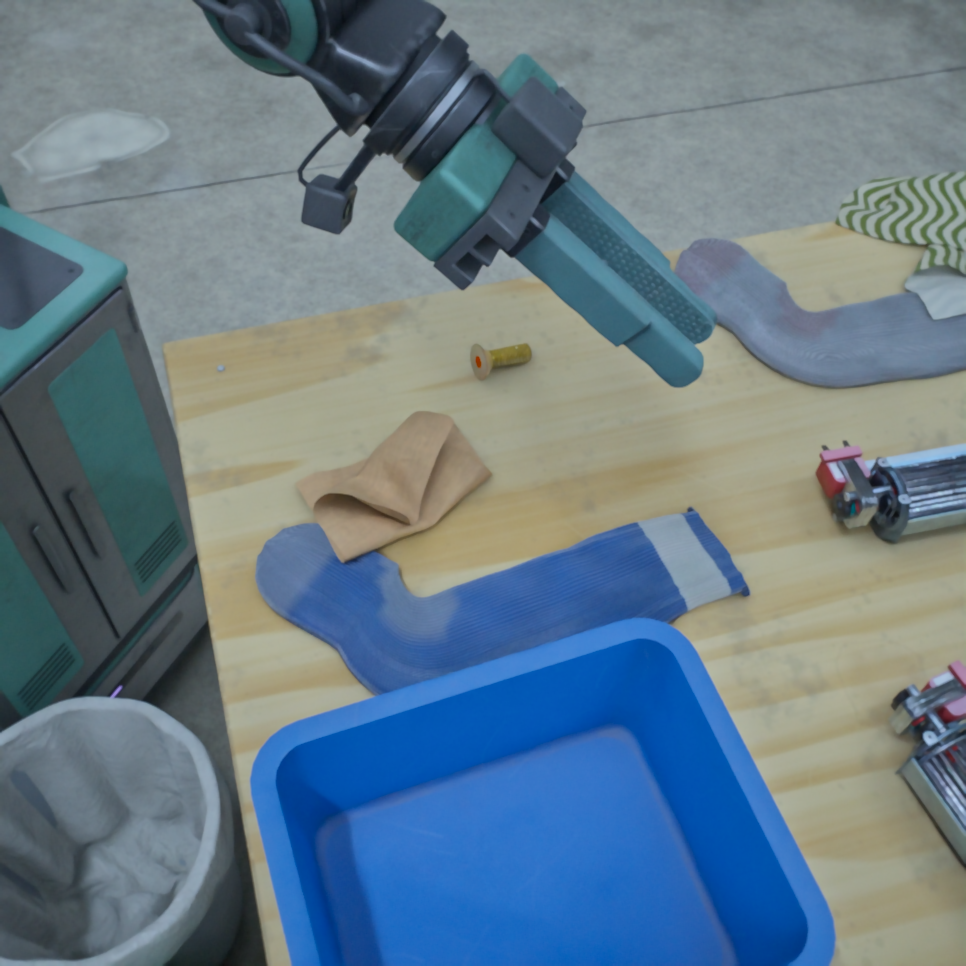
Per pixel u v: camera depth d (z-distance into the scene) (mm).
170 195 2338
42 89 2539
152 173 2378
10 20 2698
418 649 737
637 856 671
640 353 569
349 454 849
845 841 685
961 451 830
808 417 890
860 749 721
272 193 2355
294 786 616
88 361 1114
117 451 1230
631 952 638
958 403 905
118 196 2329
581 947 639
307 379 892
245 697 725
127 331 1153
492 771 699
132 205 2314
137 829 1519
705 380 909
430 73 497
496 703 640
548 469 848
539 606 763
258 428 860
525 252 541
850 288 982
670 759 672
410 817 680
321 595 763
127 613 1412
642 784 699
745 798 587
